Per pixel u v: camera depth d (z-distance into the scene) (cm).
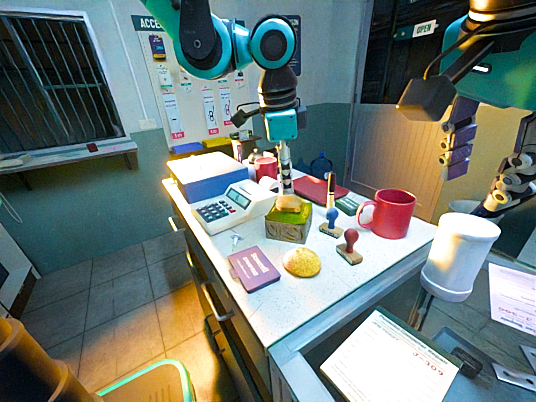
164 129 191.7
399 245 51.8
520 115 145.6
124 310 151.8
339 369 30.2
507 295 39.1
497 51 15.7
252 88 218.3
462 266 35.3
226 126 217.5
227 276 47.7
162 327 138.6
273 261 50.6
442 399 27.1
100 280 178.4
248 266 47.8
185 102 192.0
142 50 165.6
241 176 83.8
